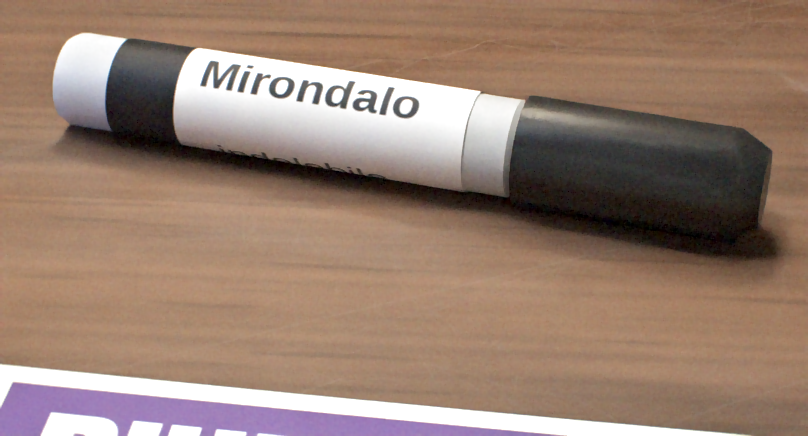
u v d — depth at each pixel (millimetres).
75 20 441
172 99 383
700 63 432
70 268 357
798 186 389
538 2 455
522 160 366
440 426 319
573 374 335
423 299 352
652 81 424
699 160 359
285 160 385
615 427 321
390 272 359
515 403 327
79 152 392
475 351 339
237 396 325
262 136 380
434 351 339
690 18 450
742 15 452
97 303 348
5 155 391
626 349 341
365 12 448
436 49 434
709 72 428
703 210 359
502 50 434
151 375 331
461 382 332
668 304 353
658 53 435
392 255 364
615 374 335
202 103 382
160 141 397
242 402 324
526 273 360
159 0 451
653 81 424
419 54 431
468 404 327
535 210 379
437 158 371
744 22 449
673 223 364
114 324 343
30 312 345
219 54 387
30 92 413
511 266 362
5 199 377
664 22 448
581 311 350
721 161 358
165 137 389
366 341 341
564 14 450
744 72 429
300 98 377
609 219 370
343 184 385
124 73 386
